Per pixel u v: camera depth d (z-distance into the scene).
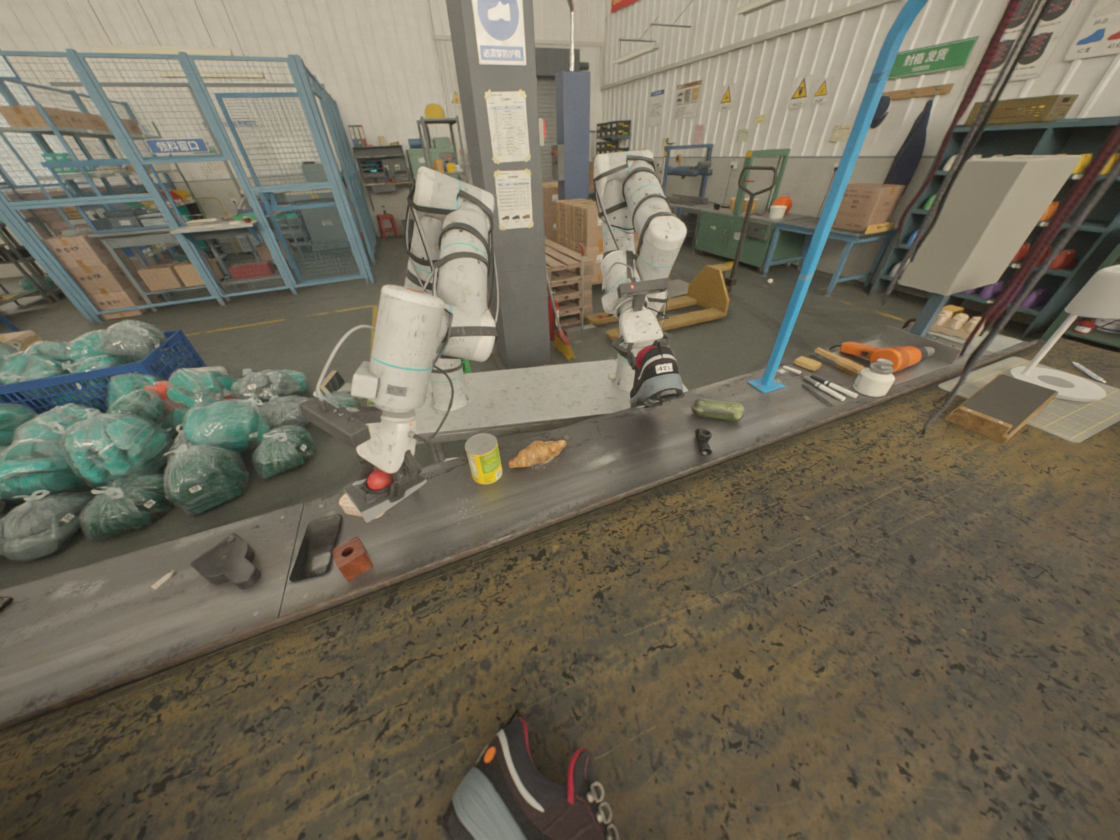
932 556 0.679
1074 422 0.964
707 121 5.557
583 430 1.024
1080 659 0.540
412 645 0.591
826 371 1.228
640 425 1.032
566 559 0.704
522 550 0.724
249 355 3.213
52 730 0.520
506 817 0.376
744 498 0.807
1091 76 2.556
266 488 1.890
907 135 3.517
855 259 4.170
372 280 4.865
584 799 0.393
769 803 0.435
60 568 1.556
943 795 0.435
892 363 1.060
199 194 6.396
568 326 3.452
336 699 0.536
